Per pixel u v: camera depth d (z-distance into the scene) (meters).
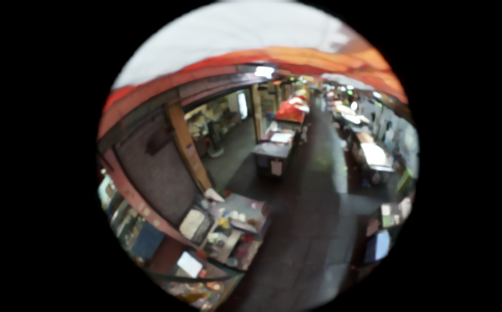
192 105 1.605
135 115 0.636
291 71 2.875
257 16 0.091
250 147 4.440
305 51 0.499
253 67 2.130
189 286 0.535
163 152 1.301
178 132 1.357
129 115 0.546
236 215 1.412
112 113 0.214
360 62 0.272
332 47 0.196
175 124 1.276
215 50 0.335
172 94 1.066
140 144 0.894
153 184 1.147
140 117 0.719
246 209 1.724
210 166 3.831
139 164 0.907
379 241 0.595
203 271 0.838
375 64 0.132
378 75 0.268
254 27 0.153
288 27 0.143
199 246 1.193
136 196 0.737
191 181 1.905
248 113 6.820
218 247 1.417
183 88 1.170
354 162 3.075
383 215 0.854
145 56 0.079
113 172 0.404
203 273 0.815
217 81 1.732
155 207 1.140
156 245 1.333
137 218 1.249
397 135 1.940
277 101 5.951
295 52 0.556
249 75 2.635
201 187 2.013
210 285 0.656
